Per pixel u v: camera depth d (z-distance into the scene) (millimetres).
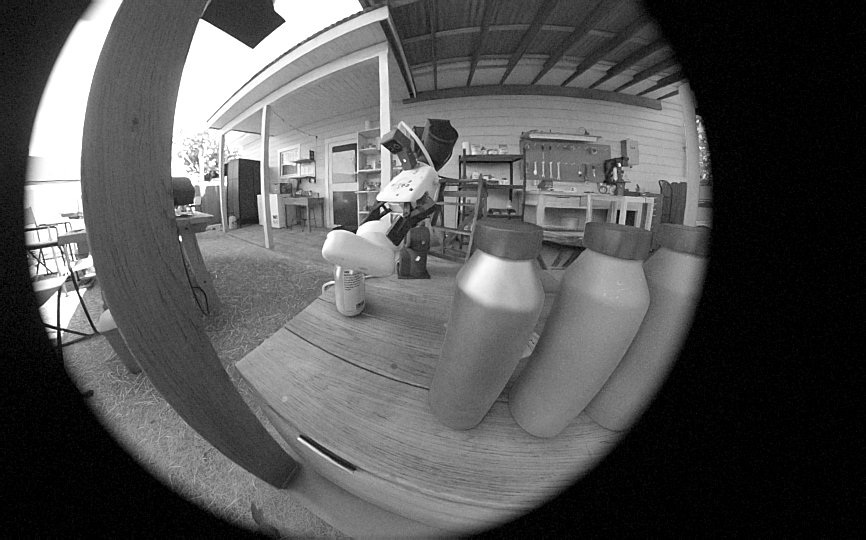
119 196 76
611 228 61
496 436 73
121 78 57
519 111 1952
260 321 851
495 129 2161
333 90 2210
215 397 124
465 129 2362
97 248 56
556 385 63
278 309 993
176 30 85
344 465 78
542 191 1490
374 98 2596
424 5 989
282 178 4216
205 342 139
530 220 2059
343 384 158
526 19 846
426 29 1288
